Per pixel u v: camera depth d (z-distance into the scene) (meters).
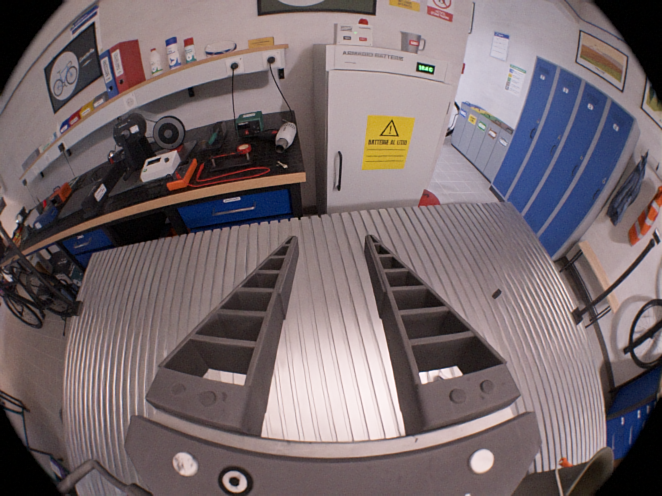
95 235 0.773
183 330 0.474
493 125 2.035
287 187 0.845
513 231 0.708
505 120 2.097
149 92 0.701
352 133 0.949
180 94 0.958
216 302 0.529
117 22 0.366
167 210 0.786
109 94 0.596
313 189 1.761
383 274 0.096
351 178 1.151
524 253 0.640
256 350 0.060
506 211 0.788
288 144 0.846
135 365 0.393
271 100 1.158
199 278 0.571
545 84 1.010
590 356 0.349
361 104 0.841
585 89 0.594
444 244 0.658
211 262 0.605
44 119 0.465
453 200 2.124
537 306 0.507
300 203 0.912
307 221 0.707
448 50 0.956
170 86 0.726
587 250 1.168
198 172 0.773
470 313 0.513
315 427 0.370
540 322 0.478
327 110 0.854
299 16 0.768
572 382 0.323
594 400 0.237
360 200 1.281
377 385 0.418
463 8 0.670
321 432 0.355
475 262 0.625
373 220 0.716
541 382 0.364
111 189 0.777
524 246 0.661
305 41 0.900
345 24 0.629
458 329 0.068
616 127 0.443
